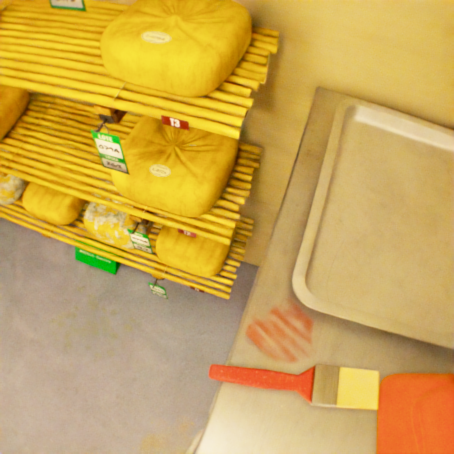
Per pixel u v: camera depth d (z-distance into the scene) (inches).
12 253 61.18
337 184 25.35
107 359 53.80
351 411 18.77
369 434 18.17
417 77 26.30
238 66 23.55
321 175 24.24
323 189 23.75
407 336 19.58
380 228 23.86
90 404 50.62
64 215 43.23
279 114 34.35
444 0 20.79
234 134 20.76
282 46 28.36
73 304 57.50
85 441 48.10
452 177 25.94
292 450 17.87
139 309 57.50
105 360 53.71
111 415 50.05
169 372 53.25
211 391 52.13
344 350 20.33
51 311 56.83
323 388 18.78
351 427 18.37
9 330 55.05
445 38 22.89
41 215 44.02
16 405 49.76
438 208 24.66
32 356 53.39
